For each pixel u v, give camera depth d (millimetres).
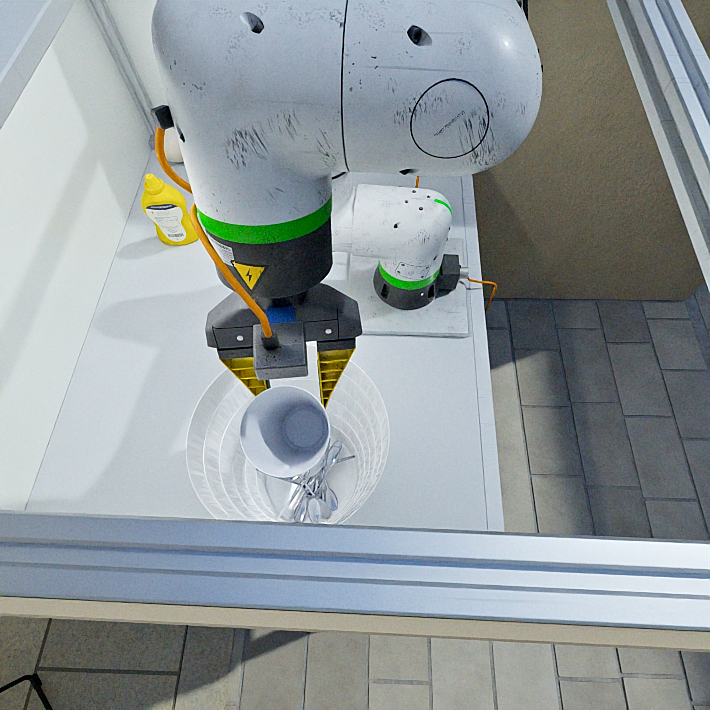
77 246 982
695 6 1016
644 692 1416
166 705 1419
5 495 810
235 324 416
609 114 1252
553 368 1911
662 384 1871
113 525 176
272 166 287
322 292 424
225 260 346
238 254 335
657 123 305
